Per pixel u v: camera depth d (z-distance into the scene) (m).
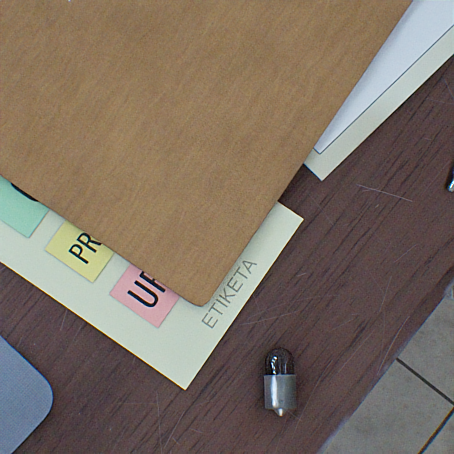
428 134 0.682
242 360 0.666
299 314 0.669
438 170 0.680
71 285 0.670
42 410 0.659
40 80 0.677
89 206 0.670
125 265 0.672
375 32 0.684
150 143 0.675
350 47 0.683
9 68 0.678
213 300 0.669
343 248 0.674
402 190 0.678
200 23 0.684
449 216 0.676
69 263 0.671
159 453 0.660
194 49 0.682
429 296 0.671
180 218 0.670
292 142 0.676
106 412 0.663
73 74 0.678
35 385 0.661
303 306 0.670
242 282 0.671
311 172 0.680
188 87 0.679
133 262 0.666
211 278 0.666
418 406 1.406
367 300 0.670
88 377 0.665
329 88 0.680
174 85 0.680
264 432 0.661
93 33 0.681
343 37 0.683
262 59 0.682
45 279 0.671
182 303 0.669
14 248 0.673
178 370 0.664
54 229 0.674
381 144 0.682
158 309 0.668
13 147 0.672
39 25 0.682
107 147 0.675
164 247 0.668
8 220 0.674
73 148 0.674
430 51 0.687
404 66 0.686
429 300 0.670
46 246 0.673
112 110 0.678
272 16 0.685
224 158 0.674
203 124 0.677
